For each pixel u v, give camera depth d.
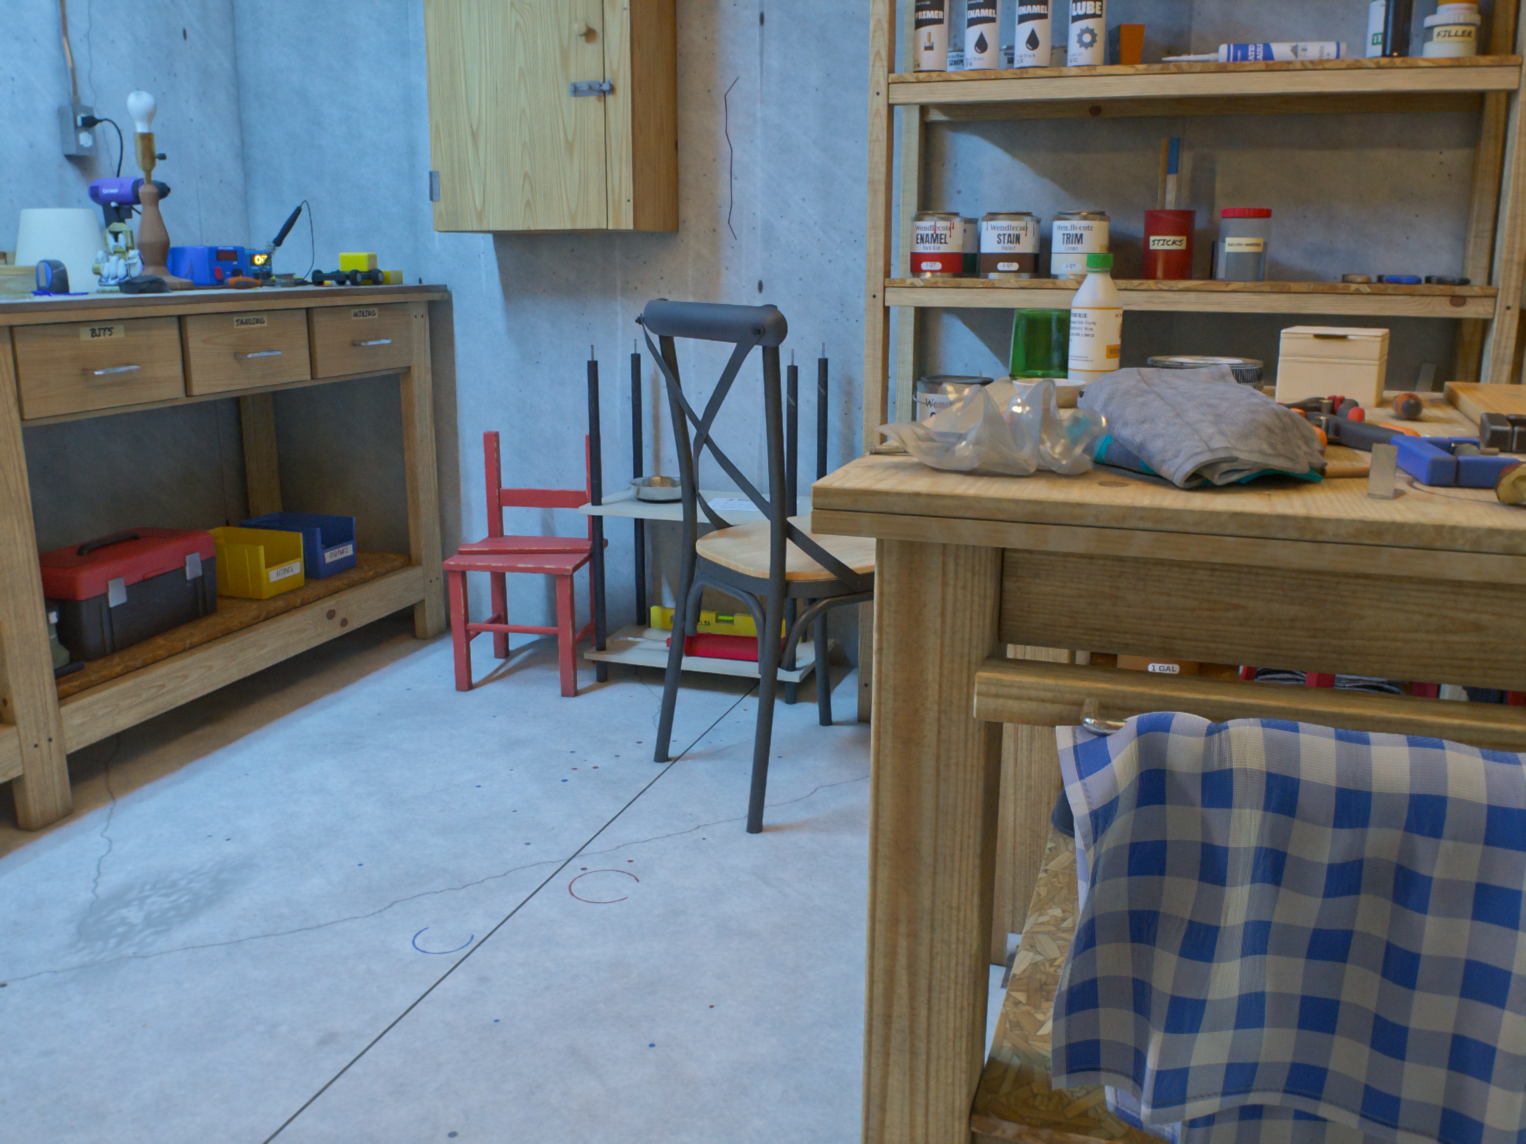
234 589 2.859
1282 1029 0.808
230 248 2.918
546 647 3.228
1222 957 0.781
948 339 2.822
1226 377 0.973
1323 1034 0.807
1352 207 2.500
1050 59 2.518
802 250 2.884
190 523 3.241
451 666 3.075
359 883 1.995
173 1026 1.609
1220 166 2.562
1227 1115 0.842
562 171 2.754
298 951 1.793
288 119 3.243
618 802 2.302
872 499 0.875
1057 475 0.921
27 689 2.126
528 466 3.238
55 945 1.797
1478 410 1.221
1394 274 2.501
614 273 3.045
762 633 2.167
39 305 2.043
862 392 2.912
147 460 3.086
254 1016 1.634
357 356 2.909
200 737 2.607
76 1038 1.578
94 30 2.820
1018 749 1.682
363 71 3.143
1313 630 0.866
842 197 2.828
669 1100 1.476
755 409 3.005
